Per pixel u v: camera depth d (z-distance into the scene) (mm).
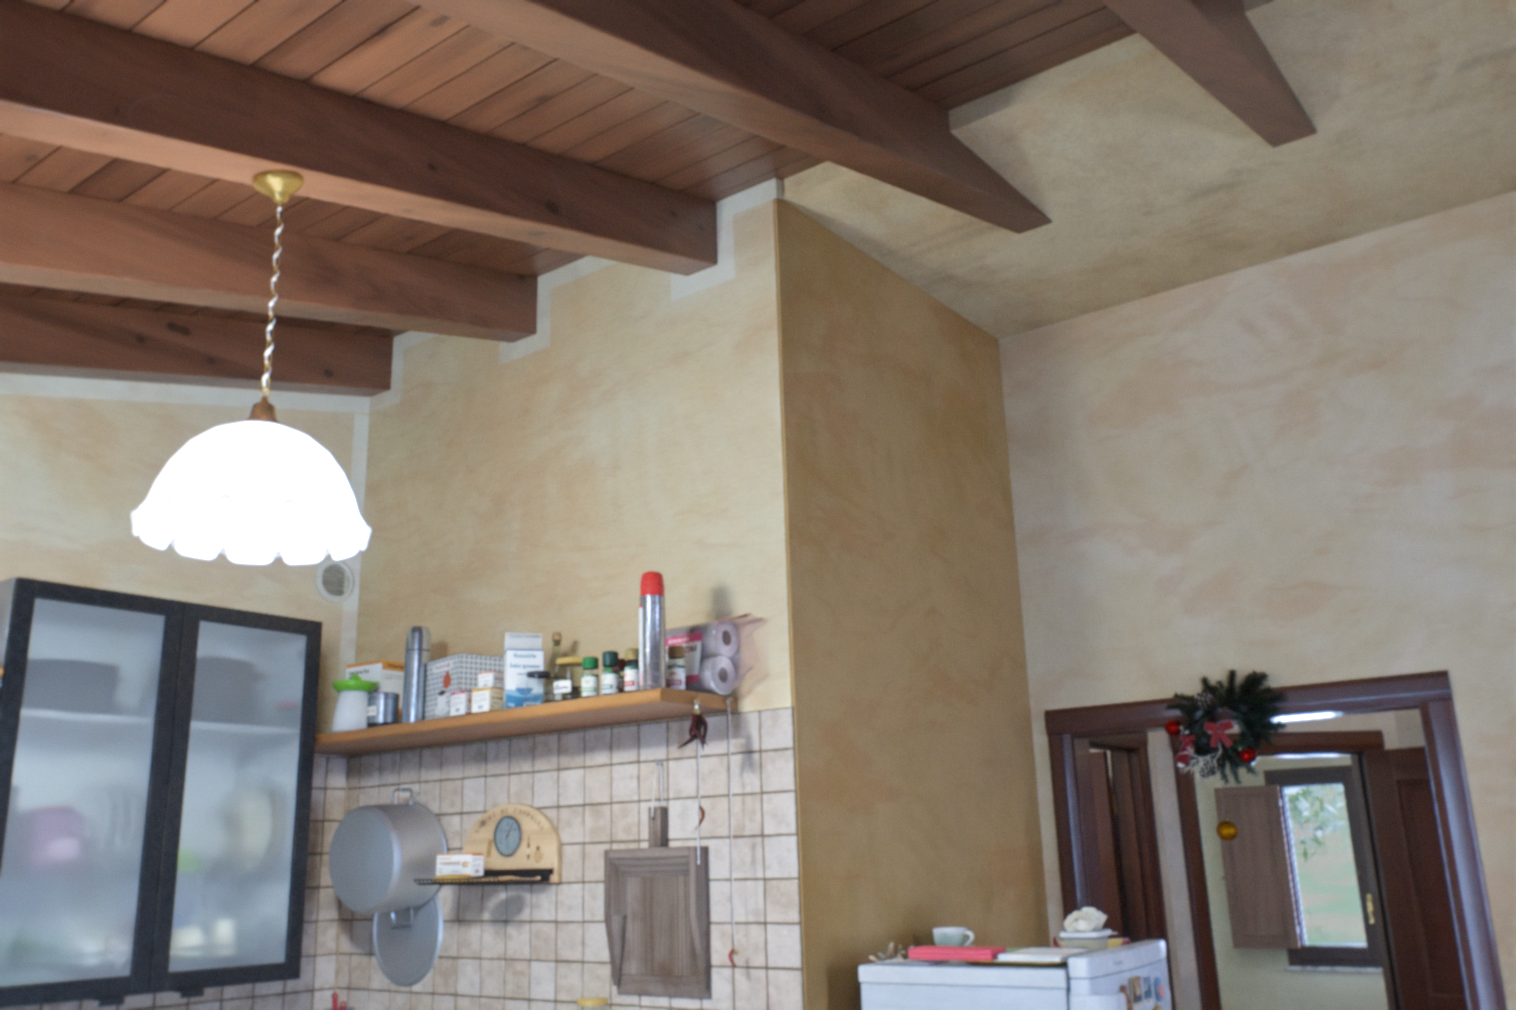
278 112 2522
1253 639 3861
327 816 4135
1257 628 3861
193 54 2390
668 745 3398
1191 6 2454
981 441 4348
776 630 3263
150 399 3924
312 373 4276
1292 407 3930
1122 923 5207
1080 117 3239
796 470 3389
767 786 3173
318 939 4026
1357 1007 7926
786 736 3168
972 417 4327
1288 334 3983
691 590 3468
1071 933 2998
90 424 3758
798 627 3258
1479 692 3464
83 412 3748
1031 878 4034
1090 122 3262
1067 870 4055
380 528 4402
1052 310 4389
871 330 3870
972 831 3785
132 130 2262
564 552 3808
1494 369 3602
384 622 4280
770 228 3560
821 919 3101
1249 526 3937
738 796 3221
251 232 3303
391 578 4306
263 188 2539
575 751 3603
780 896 3084
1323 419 3865
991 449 4401
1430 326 3730
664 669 3128
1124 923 5425
